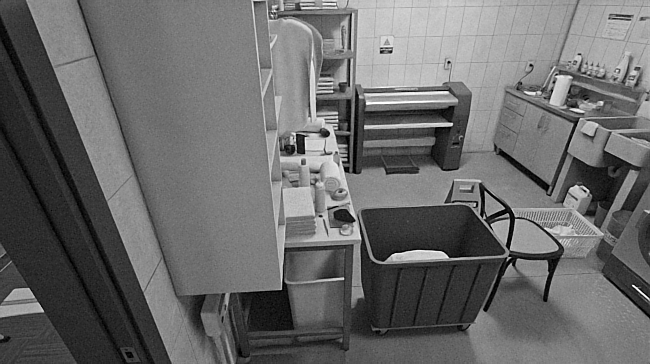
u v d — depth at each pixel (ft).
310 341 6.797
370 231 7.133
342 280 5.907
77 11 2.236
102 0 2.252
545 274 8.336
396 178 12.840
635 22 10.015
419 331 6.966
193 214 3.153
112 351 2.731
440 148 13.422
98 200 2.295
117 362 2.805
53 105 1.919
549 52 12.882
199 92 2.594
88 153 2.291
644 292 7.202
